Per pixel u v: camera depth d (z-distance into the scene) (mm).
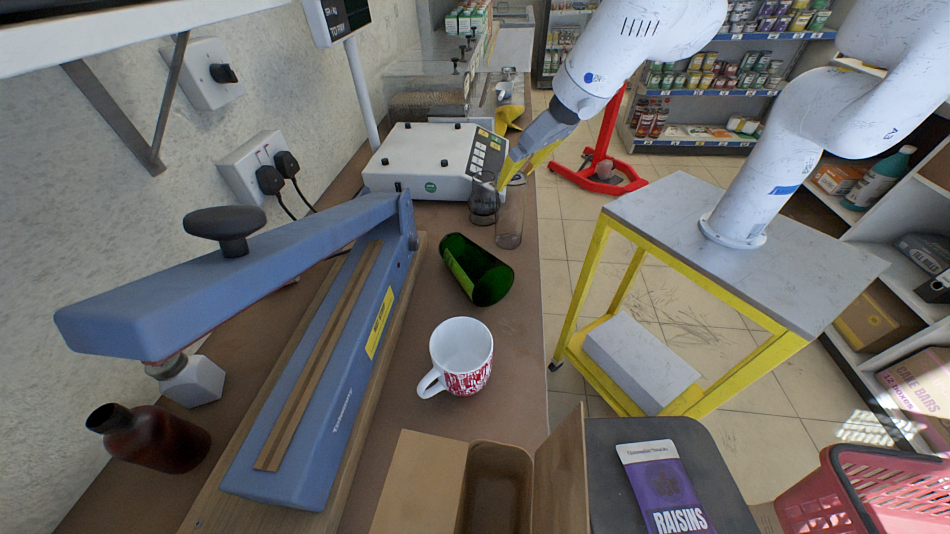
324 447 322
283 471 294
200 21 252
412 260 603
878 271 593
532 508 262
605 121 2183
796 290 570
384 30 1192
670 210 752
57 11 216
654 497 515
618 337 1129
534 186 832
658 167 2559
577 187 2403
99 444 404
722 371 1348
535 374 469
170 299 179
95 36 189
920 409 1063
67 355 368
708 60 2331
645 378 1020
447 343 470
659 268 1782
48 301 350
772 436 1166
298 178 758
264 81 635
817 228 1520
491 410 436
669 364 1049
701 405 755
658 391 989
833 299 553
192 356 440
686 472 565
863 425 1177
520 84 1435
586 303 1633
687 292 1654
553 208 2227
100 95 380
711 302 1602
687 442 598
